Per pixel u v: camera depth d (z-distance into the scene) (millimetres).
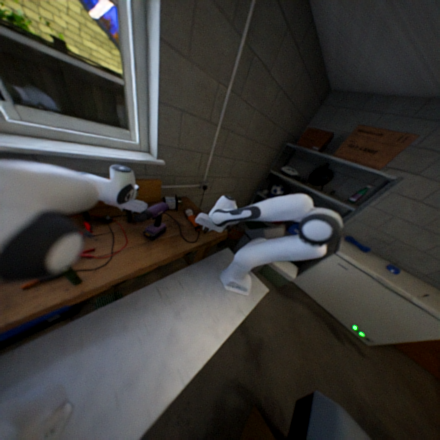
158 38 558
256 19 711
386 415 1070
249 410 887
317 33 984
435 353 1381
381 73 1120
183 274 790
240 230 2610
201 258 1184
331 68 1265
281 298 1652
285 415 916
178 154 951
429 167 1277
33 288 438
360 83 1318
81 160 658
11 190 186
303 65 1104
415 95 1217
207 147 1062
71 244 205
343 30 900
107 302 929
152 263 631
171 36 572
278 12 751
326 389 1089
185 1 534
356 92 1463
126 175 517
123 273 557
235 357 1080
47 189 213
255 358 1113
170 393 440
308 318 1544
